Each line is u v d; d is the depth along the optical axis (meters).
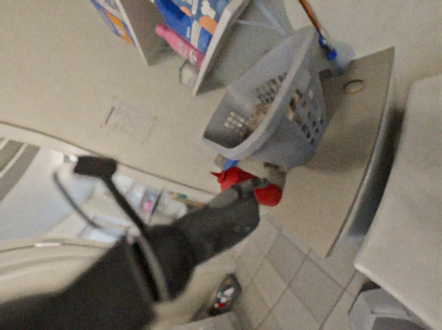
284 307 0.809
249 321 0.931
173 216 2.970
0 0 0.399
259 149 0.233
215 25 0.285
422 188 0.171
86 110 0.555
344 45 0.320
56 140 0.496
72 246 0.671
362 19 0.239
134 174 0.730
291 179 0.365
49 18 0.433
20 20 0.412
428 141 0.184
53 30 0.440
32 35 0.423
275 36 0.407
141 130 0.721
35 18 0.422
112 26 0.456
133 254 0.062
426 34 0.214
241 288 1.182
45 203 1.024
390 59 0.247
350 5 0.228
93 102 0.565
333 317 0.582
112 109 0.621
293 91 0.177
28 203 0.890
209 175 1.008
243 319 0.981
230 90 0.596
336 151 0.292
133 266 0.057
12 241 0.587
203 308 1.291
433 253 0.141
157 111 0.746
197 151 0.923
